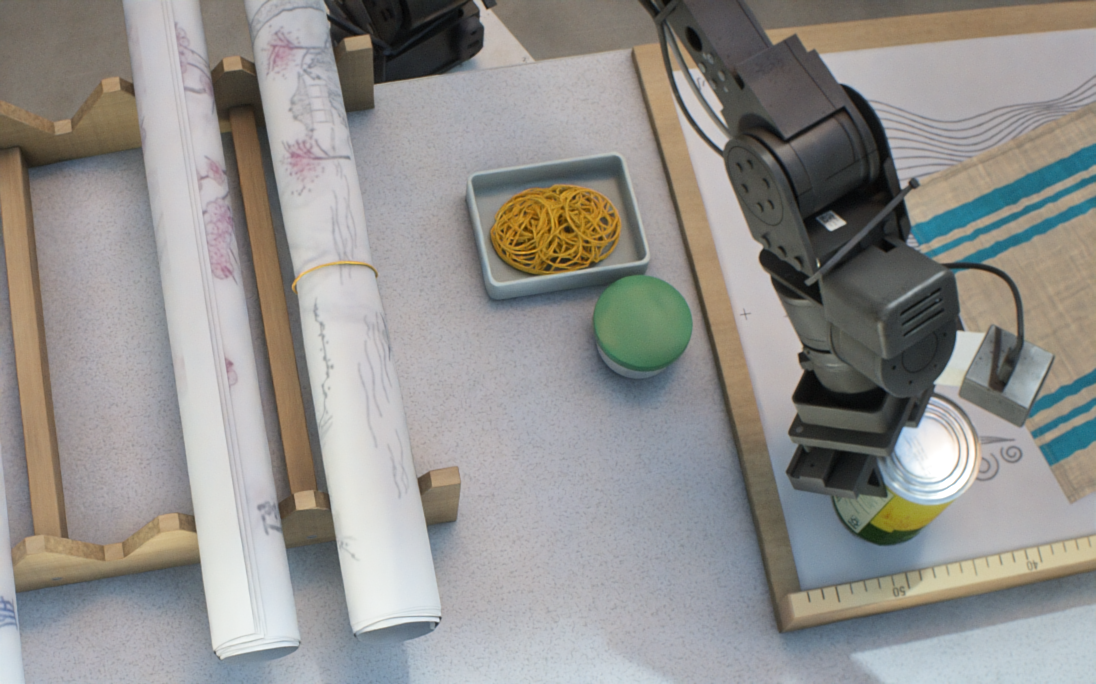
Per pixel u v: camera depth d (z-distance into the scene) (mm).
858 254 851
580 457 1111
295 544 1100
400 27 1260
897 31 1175
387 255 1162
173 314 1058
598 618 1079
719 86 861
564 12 2071
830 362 920
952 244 1121
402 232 1166
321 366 1039
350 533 1006
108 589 1109
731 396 1102
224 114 1173
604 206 1158
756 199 861
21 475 1136
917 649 1056
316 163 1070
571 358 1131
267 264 1127
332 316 1040
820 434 952
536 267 1137
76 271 1176
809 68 831
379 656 1083
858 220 854
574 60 1197
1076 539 1026
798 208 838
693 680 1062
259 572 1000
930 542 1063
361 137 1190
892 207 840
